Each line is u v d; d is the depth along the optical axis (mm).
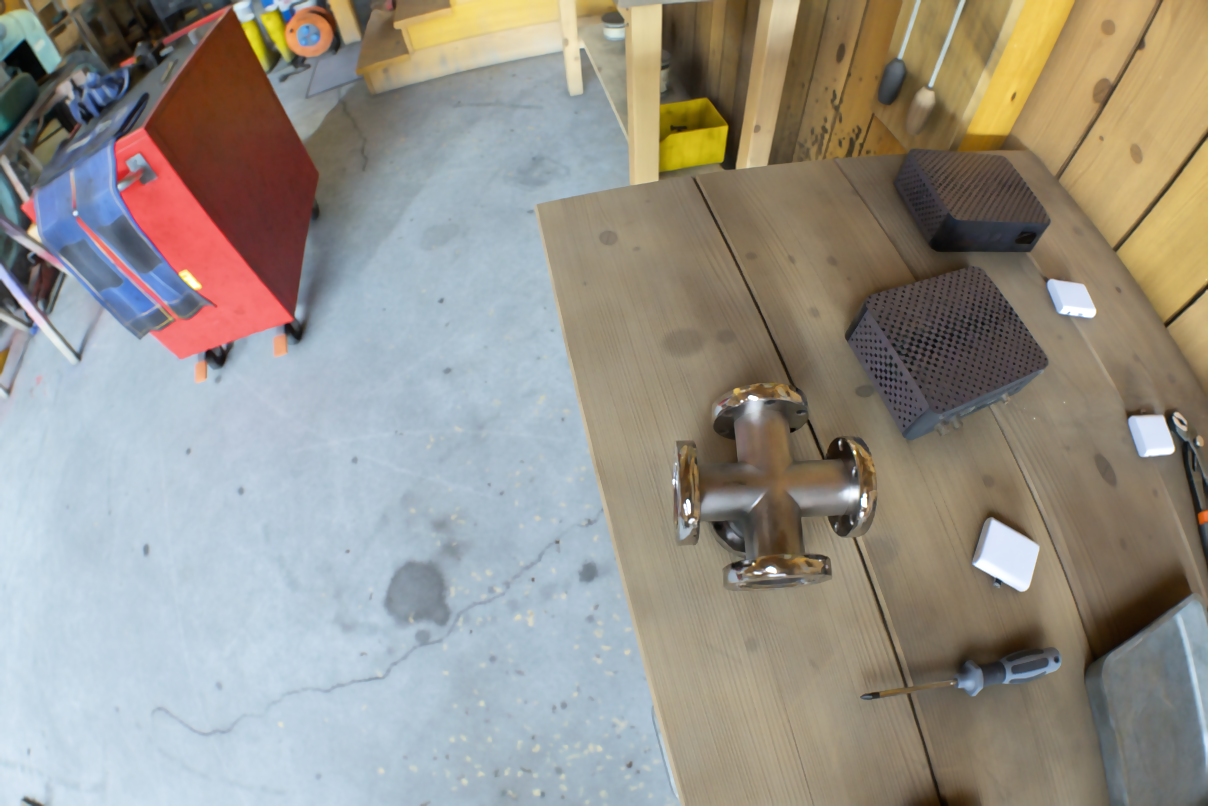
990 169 507
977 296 421
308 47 2414
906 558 381
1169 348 467
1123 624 339
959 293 422
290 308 1392
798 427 375
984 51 499
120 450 1380
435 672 1115
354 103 2186
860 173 579
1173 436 416
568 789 1001
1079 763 292
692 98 2043
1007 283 504
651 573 384
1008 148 674
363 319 1568
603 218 545
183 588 1184
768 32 921
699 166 1402
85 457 1369
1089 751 295
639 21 853
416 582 1210
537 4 2037
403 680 1105
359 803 968
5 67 1611
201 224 1016
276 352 1406
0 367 1575
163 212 939
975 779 301
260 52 2363
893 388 412
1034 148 623
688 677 350
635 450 428
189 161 926
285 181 1438
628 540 396
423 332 1536
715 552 390
